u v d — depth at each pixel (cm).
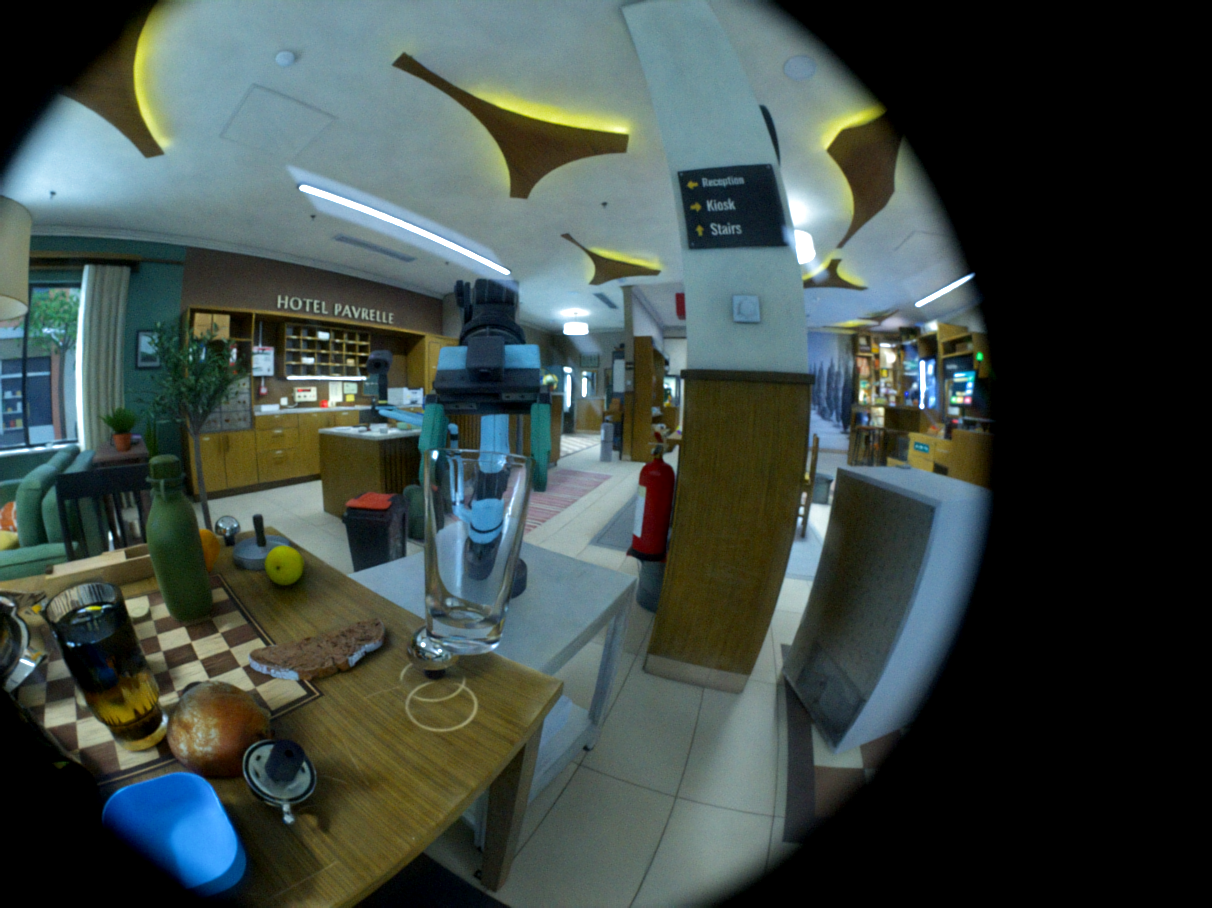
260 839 13.5
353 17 95.1
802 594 139.5
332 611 48.0
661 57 82.2
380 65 132.0
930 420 207.6
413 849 15.5
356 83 144.1
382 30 106.5
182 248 298.7
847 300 375.7
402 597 71.2
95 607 20.0
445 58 130.2
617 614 77.2
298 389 433.0
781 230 74.7
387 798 19.9
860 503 69.8
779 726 68.8
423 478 29.9
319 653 36.6
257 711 23.5
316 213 305.7
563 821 58.5
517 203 304.3
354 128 187.0
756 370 88.3
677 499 106.6
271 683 31.6
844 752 45.4
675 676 105.9
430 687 34.1
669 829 48.7
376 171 244.9
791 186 181.8
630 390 554.0
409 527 256.0
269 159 204.4
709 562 99.9
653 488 123.8
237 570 56.8
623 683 110.5
